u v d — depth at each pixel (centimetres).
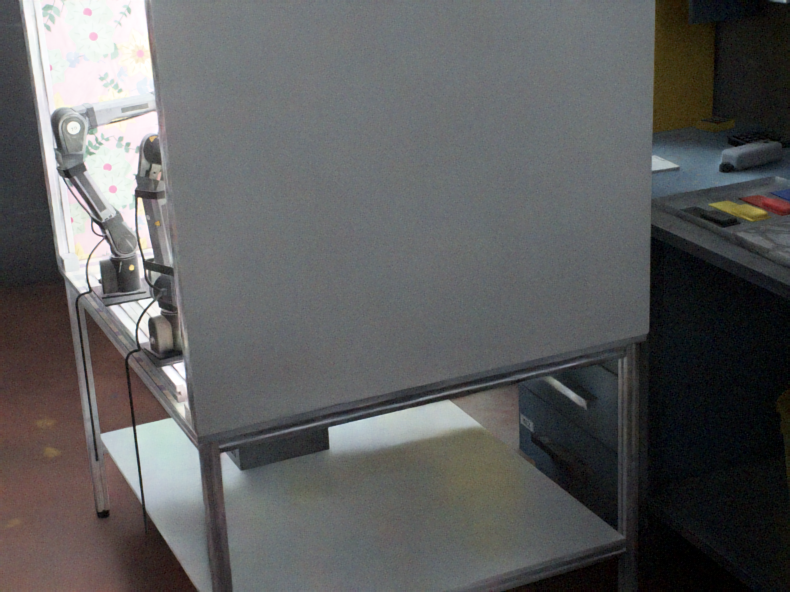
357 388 276.2
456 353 283.3
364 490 344.8
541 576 311.6
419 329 278.0
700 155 358.3
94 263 364.2
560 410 368.5
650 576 344.6
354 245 266.6
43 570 363.0
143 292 326.9
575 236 286.7
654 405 329.4
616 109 281.7
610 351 301.1
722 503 332.5
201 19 241.9
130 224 369.6
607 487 353.0
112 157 362.5
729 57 392.0
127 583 354.8
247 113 250.2
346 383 274.8
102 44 353.1
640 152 287.1
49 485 406.5
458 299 279.7
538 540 318.8
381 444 367.8
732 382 345.7
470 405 442.5
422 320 277.7
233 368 263.8
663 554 354.1
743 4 374.1
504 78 269.3
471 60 265.3
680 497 336.0
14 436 438.4
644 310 299.5
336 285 267.6
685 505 332.3
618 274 294.0
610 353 302.2
